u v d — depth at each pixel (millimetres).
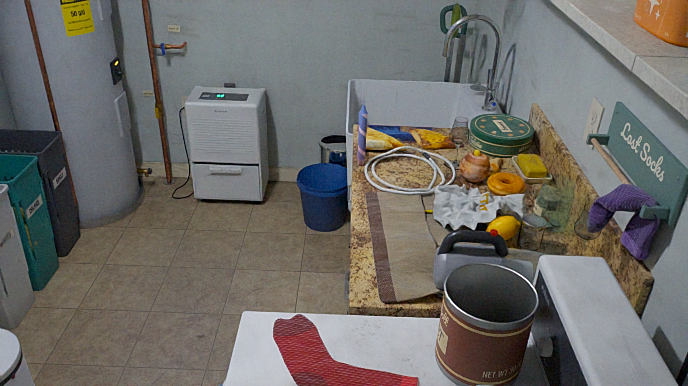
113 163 2965
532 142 1917
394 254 1361
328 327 1165
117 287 2633
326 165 3128
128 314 2489
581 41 1593
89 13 2606
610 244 1328
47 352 2295
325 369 1066
